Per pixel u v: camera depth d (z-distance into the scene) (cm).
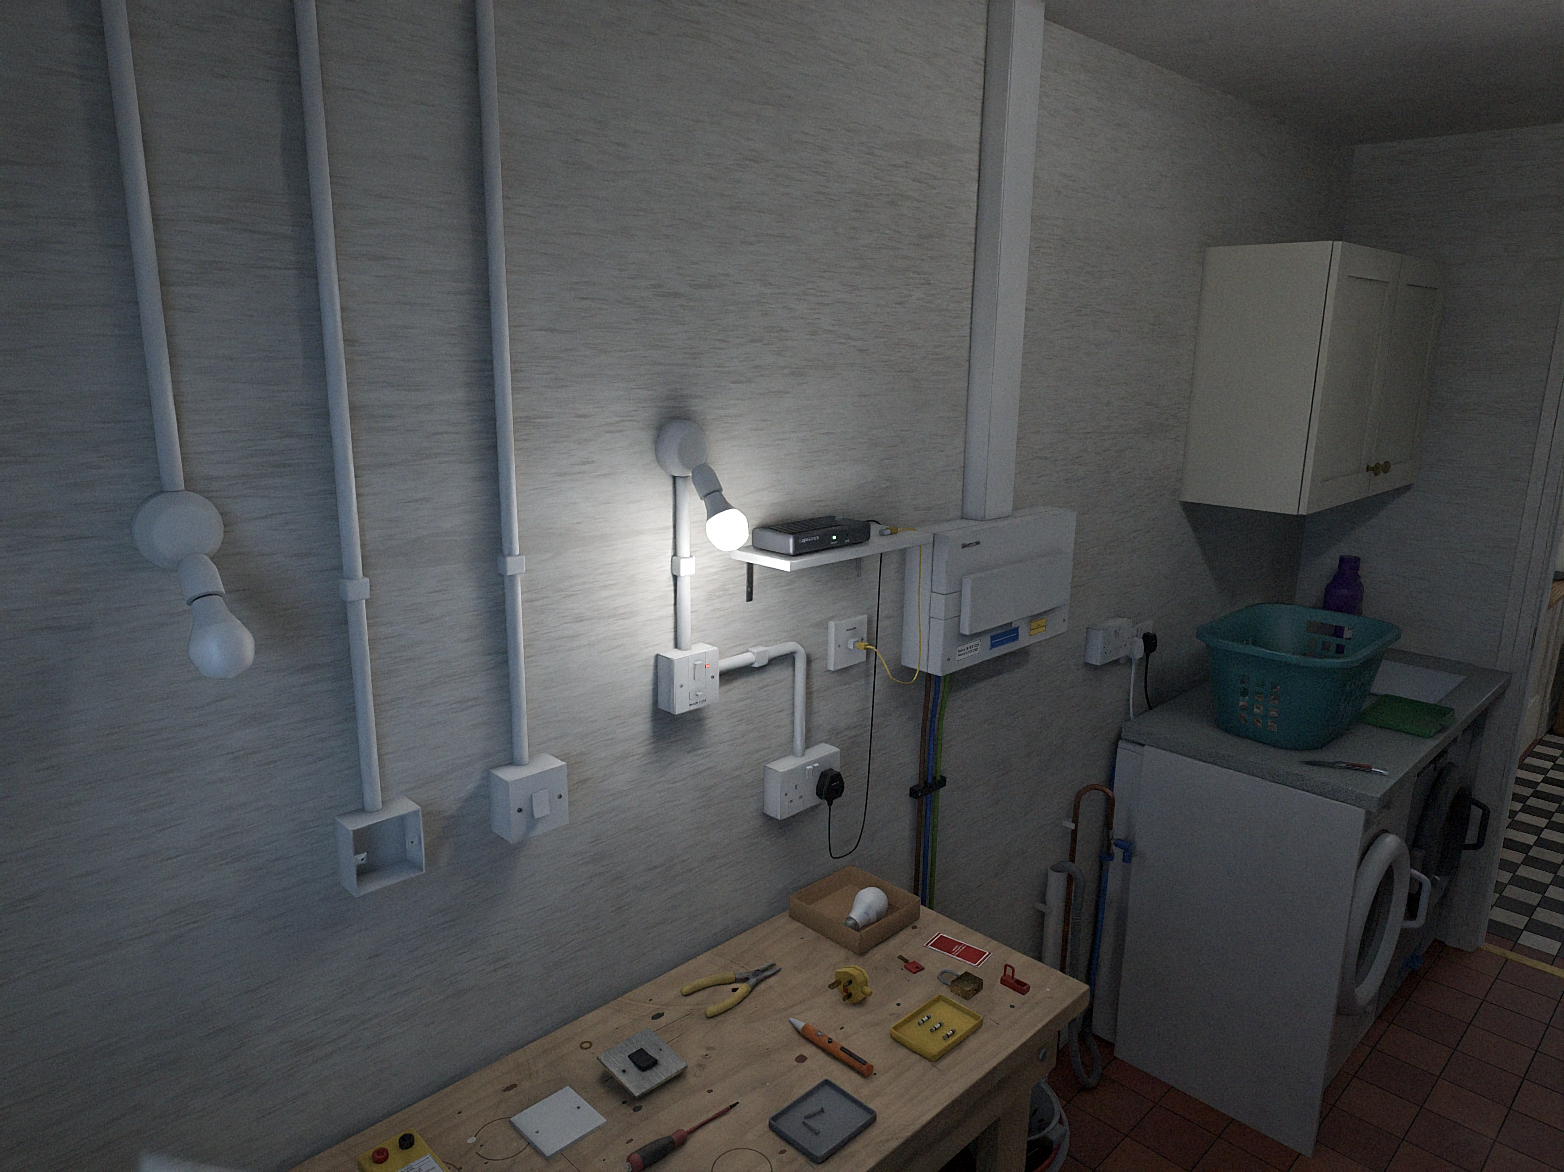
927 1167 137.8
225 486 107.4
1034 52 182.8
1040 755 239.3
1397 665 304.5
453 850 134.1
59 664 99.8
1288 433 245.7
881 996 157.0
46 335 94.6
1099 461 234.8
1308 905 230.0
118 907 107.3
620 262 136.4
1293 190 284.0
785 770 171.2
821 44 154.4
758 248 152.7
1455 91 242.3
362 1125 131.7
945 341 187.7
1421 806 278.4
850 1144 128.1
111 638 102.5
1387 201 306.0
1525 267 285.3
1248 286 247.0
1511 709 302.8
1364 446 268.8
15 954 101.5
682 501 148.5
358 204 111.9
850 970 155.1
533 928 145.4
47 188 92.8
